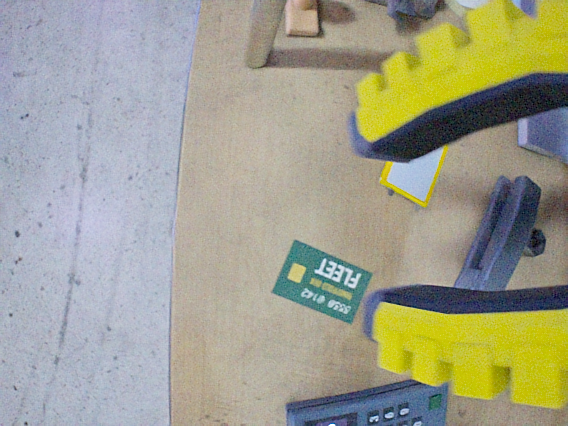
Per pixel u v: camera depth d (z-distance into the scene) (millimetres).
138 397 1232
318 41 358
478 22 63
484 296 73
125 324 1227
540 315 55
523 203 343
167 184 1251
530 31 54
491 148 392
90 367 1203
